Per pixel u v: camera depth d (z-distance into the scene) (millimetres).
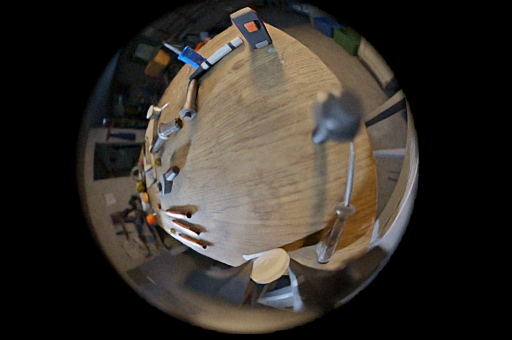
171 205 254
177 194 219
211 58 125
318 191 86
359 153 63
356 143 64
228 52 123
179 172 202
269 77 100
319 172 86
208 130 149
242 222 131
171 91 240
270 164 109
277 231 108
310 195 90
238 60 118
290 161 99
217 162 143
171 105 228
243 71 115
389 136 318
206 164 155
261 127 111
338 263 63
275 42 86
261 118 110
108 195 775
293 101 92
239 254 140
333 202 78
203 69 142
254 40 83
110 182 897
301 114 90
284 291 143
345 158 72
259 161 115
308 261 86
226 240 150
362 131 59
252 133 116
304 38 534
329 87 70
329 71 64
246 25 53
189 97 145
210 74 147
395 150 149
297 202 97
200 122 159
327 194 82
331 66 514
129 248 715
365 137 58
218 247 164
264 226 116
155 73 687
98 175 920
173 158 215
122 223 845
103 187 696
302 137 92
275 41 85
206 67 140
